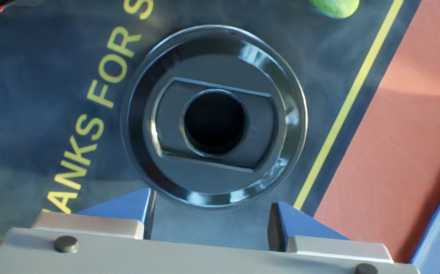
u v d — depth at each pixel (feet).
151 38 1.083
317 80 1.126
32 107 1.100
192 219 1.181
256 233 1.199
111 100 1.107
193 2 1.072
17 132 1.110
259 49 0.962
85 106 1.107
